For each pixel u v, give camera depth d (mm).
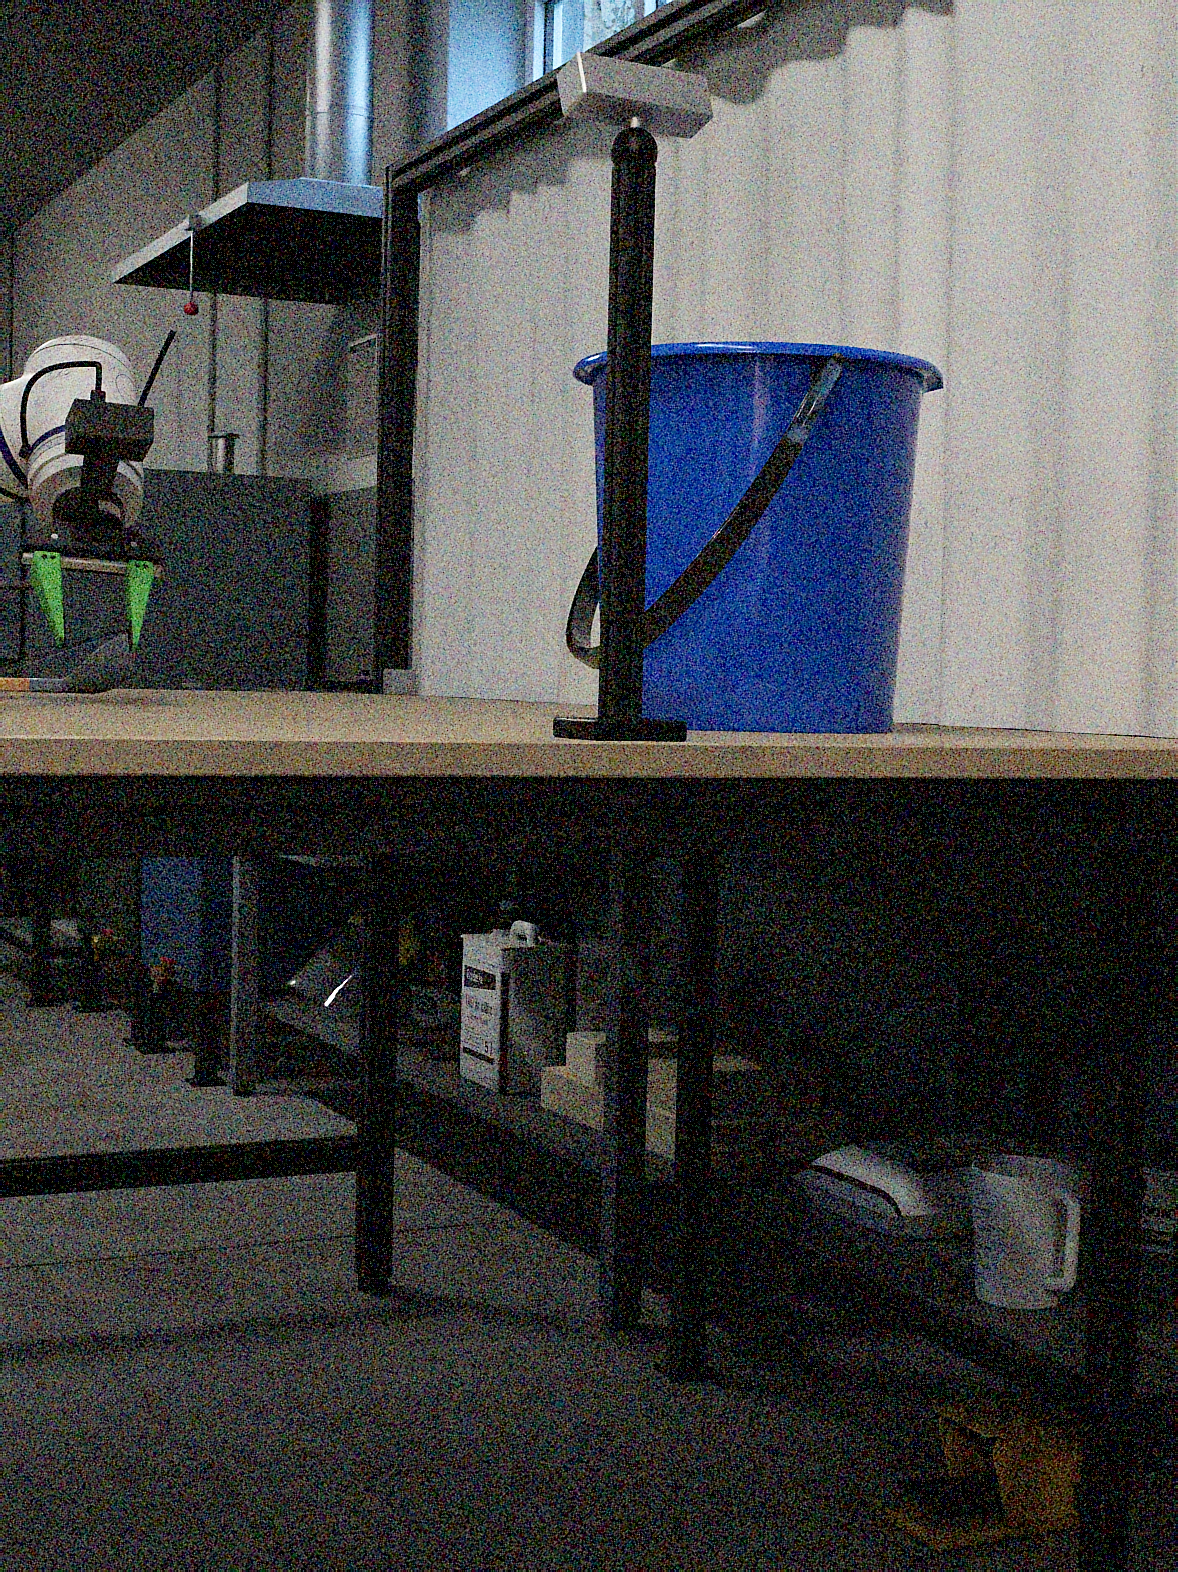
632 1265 3039
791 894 3852
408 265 3146
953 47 1980
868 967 3633
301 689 4403
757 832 1314
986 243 1917
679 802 1291
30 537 1872
